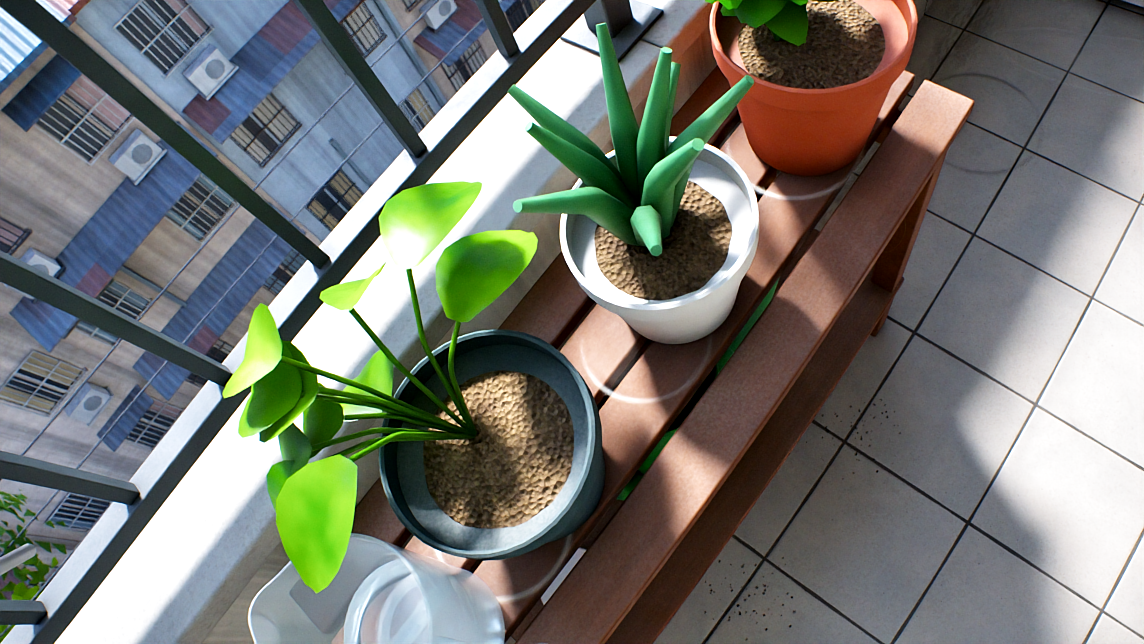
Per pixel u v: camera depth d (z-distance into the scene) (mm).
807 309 541
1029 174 1028
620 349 565
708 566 778
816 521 912
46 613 425
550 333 586
